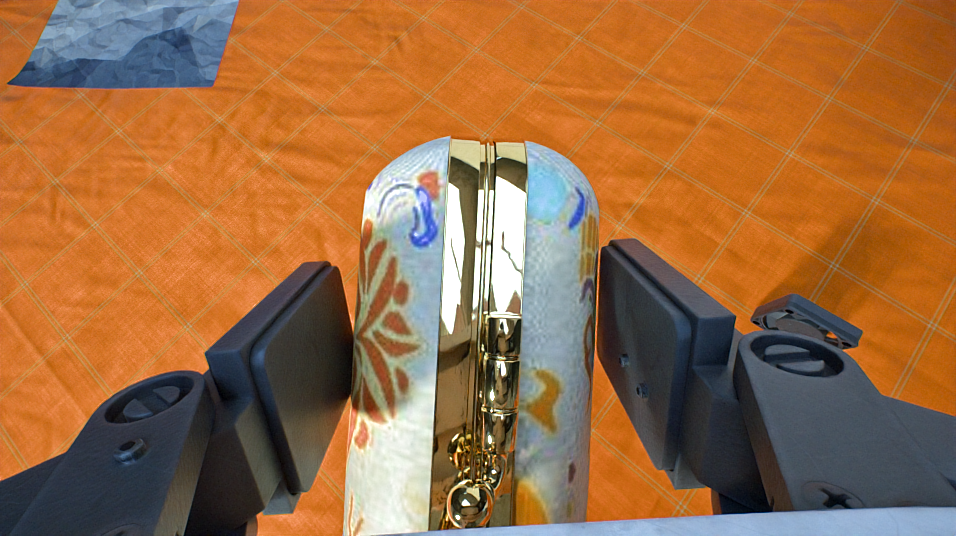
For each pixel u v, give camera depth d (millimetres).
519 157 82
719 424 54
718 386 55
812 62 370
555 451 80
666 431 65
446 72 393
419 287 80
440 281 79
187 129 390
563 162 84
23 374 321
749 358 51
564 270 81
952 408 273
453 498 65
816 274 307
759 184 334
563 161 84
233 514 57
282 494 67
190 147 383
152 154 383
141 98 407
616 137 357
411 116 379
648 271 72
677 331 58
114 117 401
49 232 362
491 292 79
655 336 66
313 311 78
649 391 70
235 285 335
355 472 87
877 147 338
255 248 344
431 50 403
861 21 381
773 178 335
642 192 339
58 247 357
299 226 349
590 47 392
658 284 68
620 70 381
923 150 335
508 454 74
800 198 328
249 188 364
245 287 333
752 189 333
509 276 79
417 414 79
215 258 344
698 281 311
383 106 384
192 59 419
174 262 345
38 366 323
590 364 89
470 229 79
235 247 346
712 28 390
